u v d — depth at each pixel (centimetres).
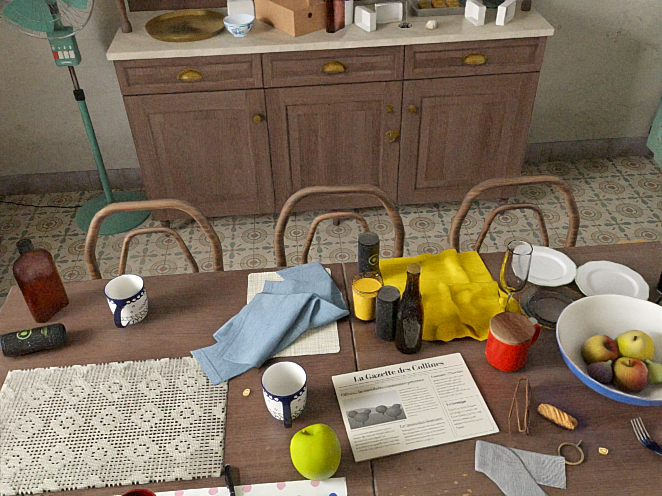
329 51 248.4
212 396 133.5
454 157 283.0
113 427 127.8
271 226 307.3
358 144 275.3
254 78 253.2
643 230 296.5
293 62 250.7
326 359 140.5
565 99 324.3
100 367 140.6
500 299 151.3
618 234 294.7
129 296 154.2
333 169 282.3
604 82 320.1
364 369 138.0
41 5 247.5
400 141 275.9
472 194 174.2
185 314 152.9
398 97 262.7
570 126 334.4
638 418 126.5
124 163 328.8
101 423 128.6
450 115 269.8
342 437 124.8
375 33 249.9
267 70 251.3
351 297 155.9
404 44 247.4
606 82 320.2
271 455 122.1
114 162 328.0
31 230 310.3
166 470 119.6
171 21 266.0
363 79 256.6
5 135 314.5
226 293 158.3
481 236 181.9
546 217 306.6
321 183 286.4
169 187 282.4
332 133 271.0
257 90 256.3
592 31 303.1
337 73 255.0
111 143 321.2
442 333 144.0
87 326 150.8
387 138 274.3
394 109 266.0
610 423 125.8
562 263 161.9
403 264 164.7
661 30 305.5
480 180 292.2
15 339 141.3
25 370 140.8
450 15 263.0
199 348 144.2
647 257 164.5
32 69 294.9
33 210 323.6
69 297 158.9
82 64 295.0
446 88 261.8
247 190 286.0
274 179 283.1
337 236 299.6
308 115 264.9
